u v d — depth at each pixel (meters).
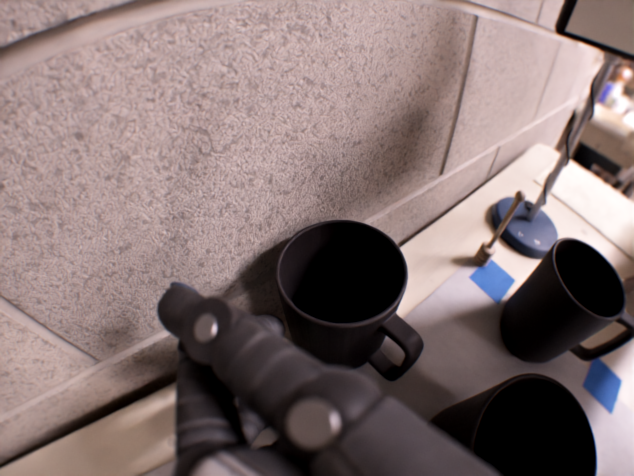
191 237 0.163
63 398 0.161
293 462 0.054
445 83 0.215
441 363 0.228
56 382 0.148
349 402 0.058
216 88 0.117
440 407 0.199
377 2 0.129
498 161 0.447
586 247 0.181
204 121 0.125
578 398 0.177
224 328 0.083
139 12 0.076
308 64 0.137
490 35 0.206
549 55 0.331
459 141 0.297
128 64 0.085
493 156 0.412
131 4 0.071
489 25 0.195
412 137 0.236
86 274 0.127
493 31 0.205
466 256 0.313
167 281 0.171
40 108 0.071
